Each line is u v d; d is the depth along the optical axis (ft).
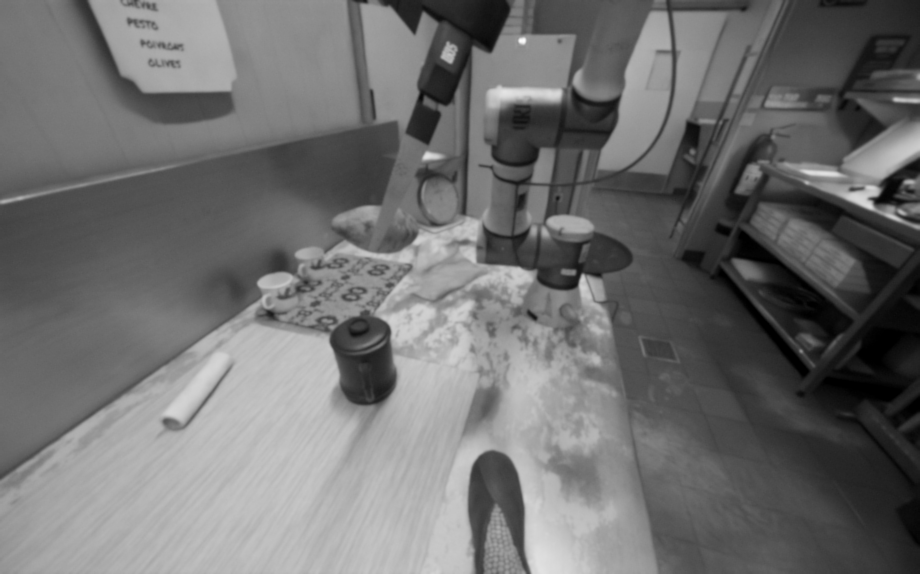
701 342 6.685
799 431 4.992
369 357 1.478
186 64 1.789
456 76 0.729
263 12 2.233
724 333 6.950
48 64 1.350
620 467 1.418
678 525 3.869
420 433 1.523
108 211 1.498
